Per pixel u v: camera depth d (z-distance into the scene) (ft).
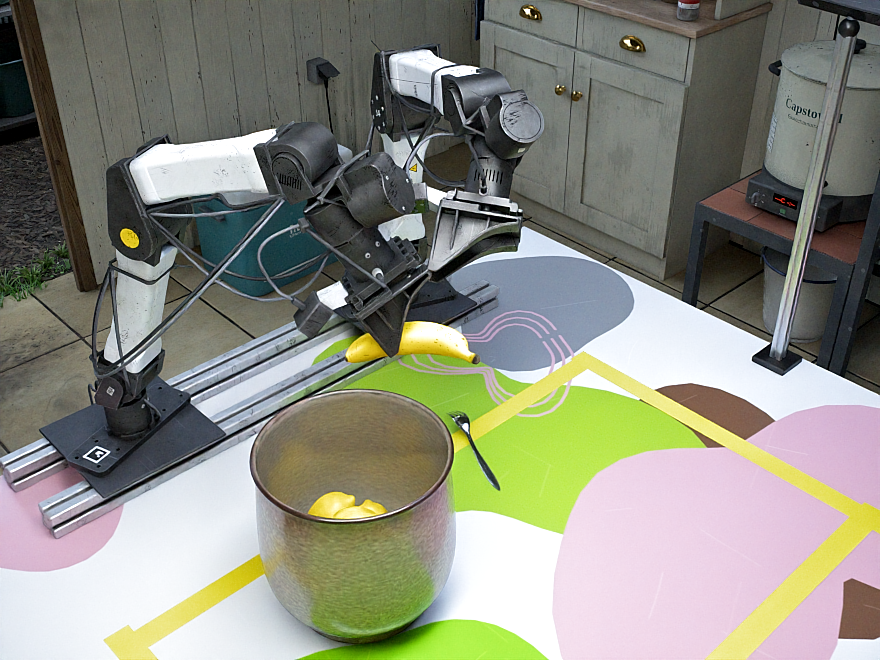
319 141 3.737
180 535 4.633
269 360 5.644
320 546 3.698
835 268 9.011
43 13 9.799
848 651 4.094
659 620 4.225
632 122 10.903
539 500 4.808
